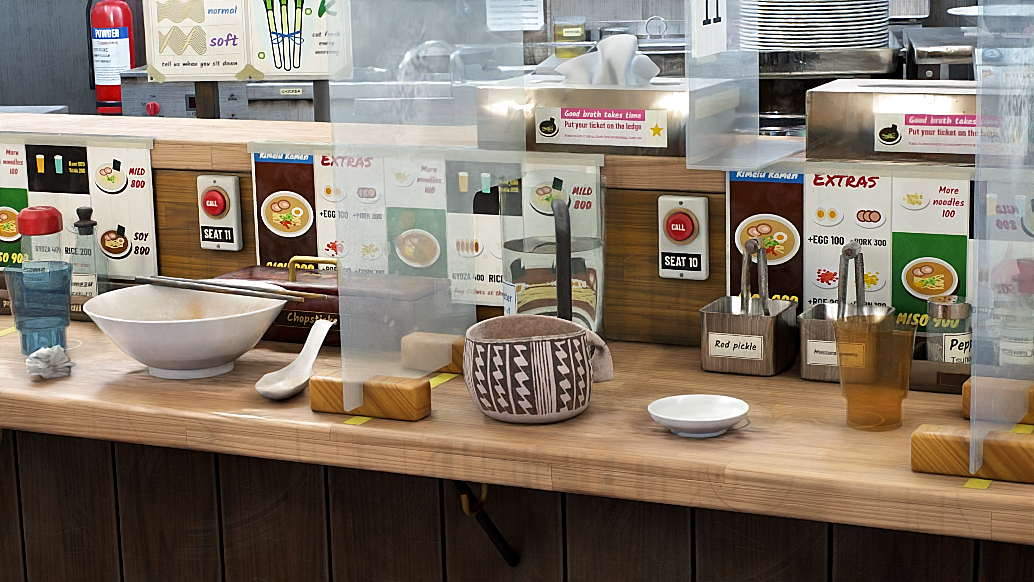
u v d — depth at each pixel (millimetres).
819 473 1650
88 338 2226
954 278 1968
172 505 2367
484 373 1808
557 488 1748
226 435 1888
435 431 1808
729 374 1986
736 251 2060
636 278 2121
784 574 2047
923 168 1961
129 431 1937
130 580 2416
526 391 1797
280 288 2104
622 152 2099
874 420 1805
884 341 1945
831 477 1641
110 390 1990
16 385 2021
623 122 2092
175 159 2339
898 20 6873
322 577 2294
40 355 2032
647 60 2122
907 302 1993
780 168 2023
